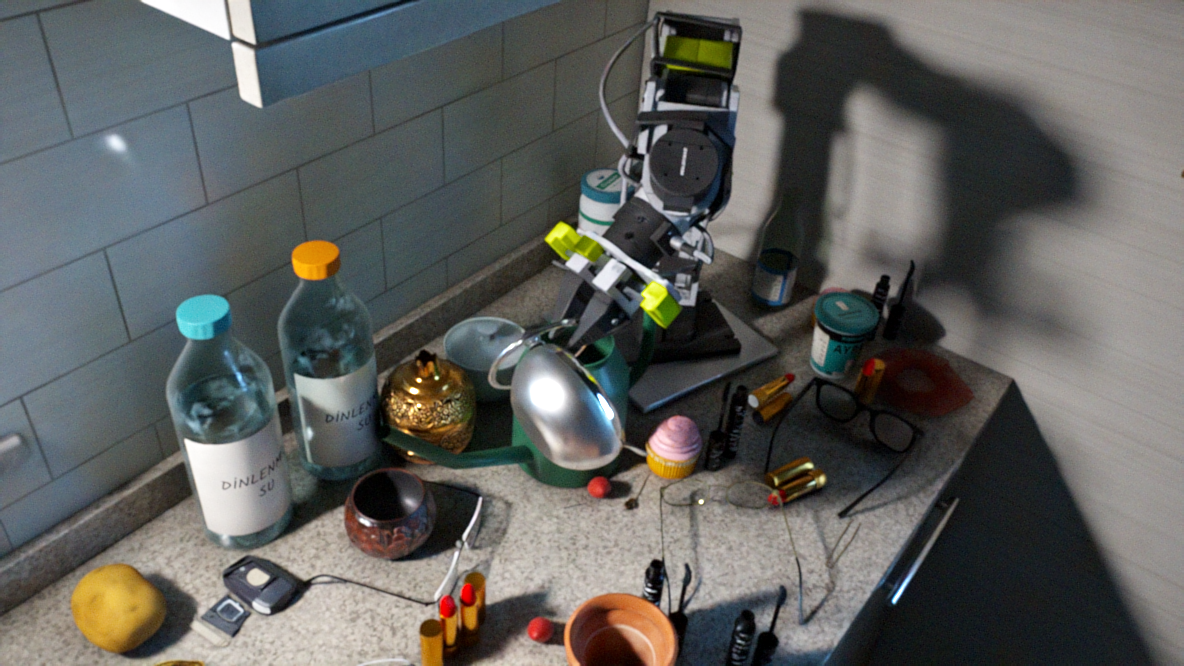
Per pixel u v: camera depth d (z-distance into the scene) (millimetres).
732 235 1406
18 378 793
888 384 1192
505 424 1101
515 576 933
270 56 462
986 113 1101
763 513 1018
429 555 946
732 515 1013
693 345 1210
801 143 1267
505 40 1106
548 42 1172
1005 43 1054
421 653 831
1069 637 1360
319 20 476
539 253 1330
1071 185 1079
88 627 813
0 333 764
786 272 1269
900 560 1344
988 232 1164
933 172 1172
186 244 871
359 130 982
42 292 778
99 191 781
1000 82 1076
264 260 953
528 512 998
